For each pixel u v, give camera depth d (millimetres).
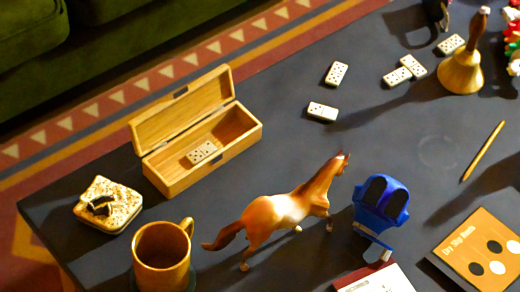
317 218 1607
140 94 2247
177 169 1612
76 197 1572
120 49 2044
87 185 1585
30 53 1830
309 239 1587
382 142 1693
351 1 2454
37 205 1557
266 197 1465
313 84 1734
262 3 2417
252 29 2375
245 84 1716
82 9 1854
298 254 1571
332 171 1475
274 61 2337
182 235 1455
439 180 1670
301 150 1665
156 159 1595
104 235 1546
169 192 1572
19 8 1798
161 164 1612
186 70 2294
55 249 1525
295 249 1575
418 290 1567
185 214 1581
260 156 1650
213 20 2373
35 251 2032
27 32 1792
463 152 1703
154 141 1585
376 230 1568
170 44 2324
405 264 1586
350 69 1759
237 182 1621
